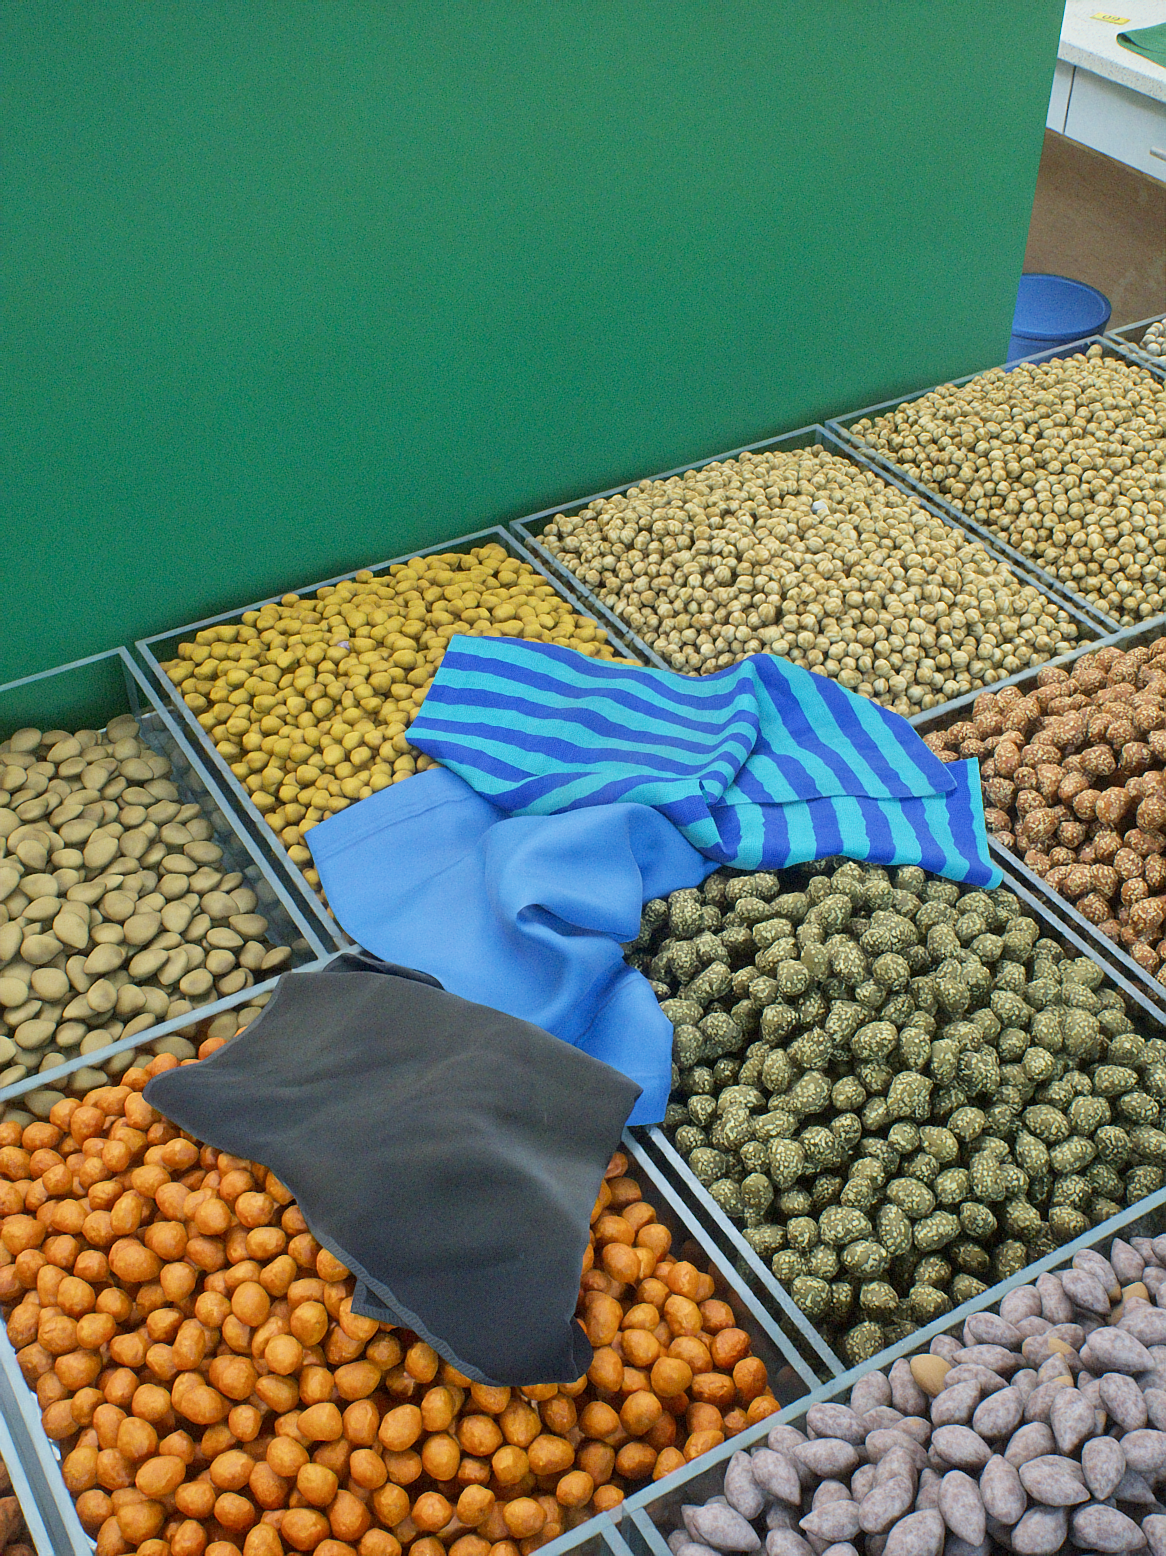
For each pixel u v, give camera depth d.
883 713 0.918
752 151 1.257
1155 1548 0.517
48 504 1.124
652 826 0.794
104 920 0.857
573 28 1.126
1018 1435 0.550
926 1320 0.657
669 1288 0.667
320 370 1.173
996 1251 0.679
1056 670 0.941
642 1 1.141
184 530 1.189
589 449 1.337
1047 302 2.845
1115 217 2.971
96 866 0.877
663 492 1.091
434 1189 0.636
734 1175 0.704
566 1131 0.689
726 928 0.778
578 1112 0.694
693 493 1.071
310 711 0.950
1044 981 0.748
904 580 0.987
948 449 1.133
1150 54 2.291
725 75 1.208
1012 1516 0.523
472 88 1.113
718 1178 0.702
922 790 0.868
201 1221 0.653
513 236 1.192
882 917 0.737
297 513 1.229
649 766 0.870
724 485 1.098
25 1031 0.794
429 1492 0.599
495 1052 0.695
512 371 1.257
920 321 1.445
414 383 1.219
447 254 1.173
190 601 1.224
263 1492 0.596
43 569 1.149
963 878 0.798
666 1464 0.615
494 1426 0.610
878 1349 0.648
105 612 1.193
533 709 0.901
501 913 0.734
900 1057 0.703
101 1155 0.711
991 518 1.087
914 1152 0.699
